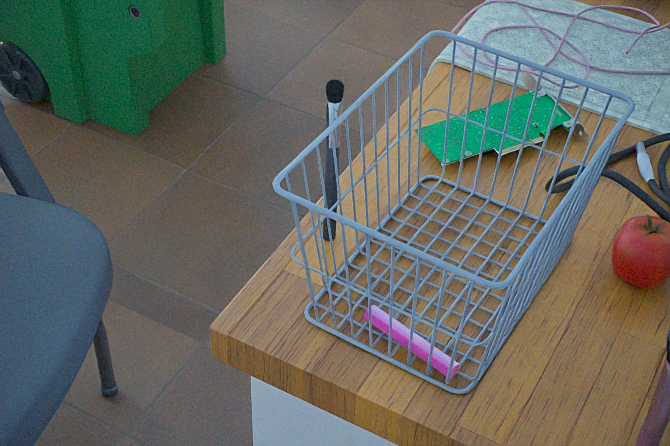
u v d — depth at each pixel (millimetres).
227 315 876
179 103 2607
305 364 839
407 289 904
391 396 818
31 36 2417
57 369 1427
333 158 879
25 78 2531
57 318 1453
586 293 907
